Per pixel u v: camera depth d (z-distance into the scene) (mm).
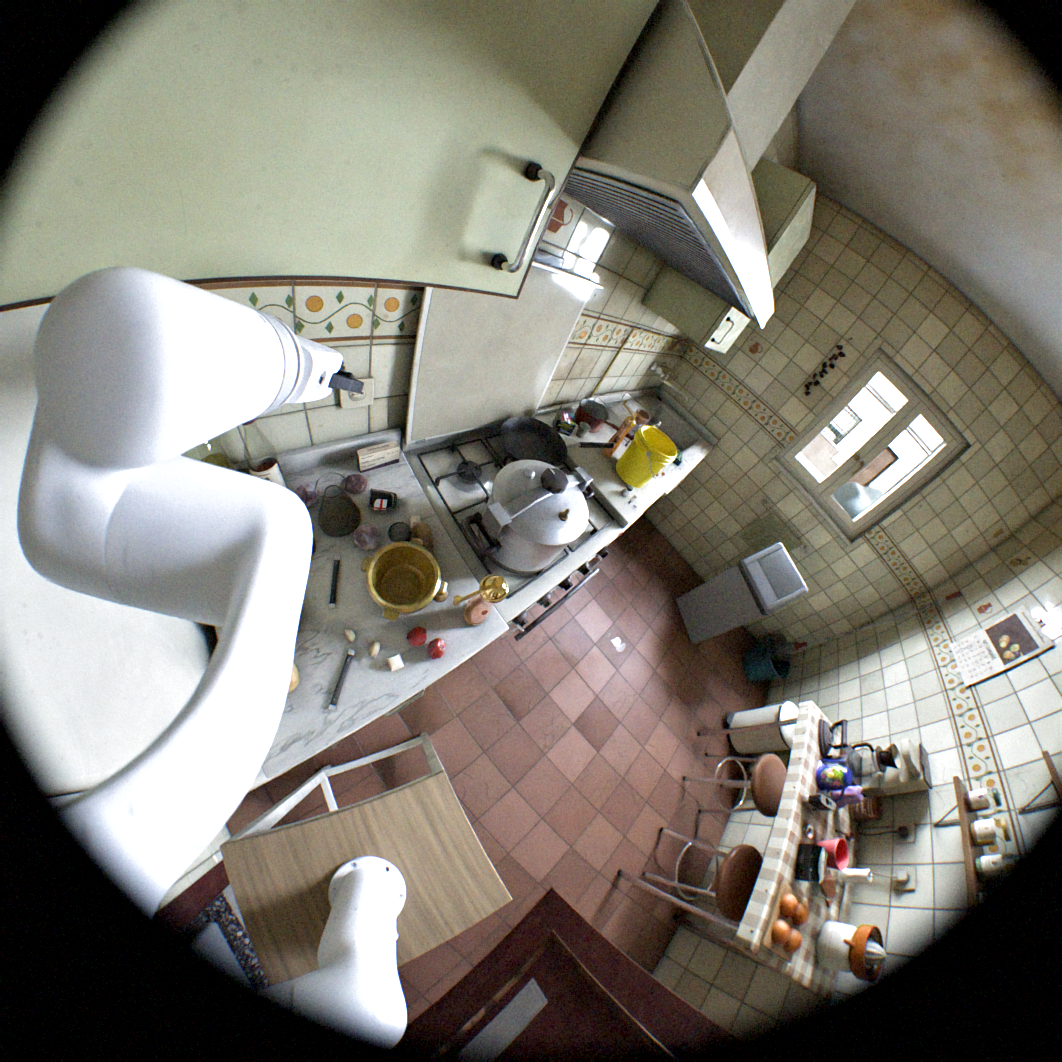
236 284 275
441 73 110
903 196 583
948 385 835
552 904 434
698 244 331
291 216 126
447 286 255
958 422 823
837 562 1419
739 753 1151
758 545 1740
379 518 606
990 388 666
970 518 808
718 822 830
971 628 597
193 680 196
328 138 106
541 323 790
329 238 155
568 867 594
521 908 430
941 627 763
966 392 768
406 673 420
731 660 1679
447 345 635
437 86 116
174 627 209
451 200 193
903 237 774
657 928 402
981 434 735
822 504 1481
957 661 563
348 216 153
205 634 278
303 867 141
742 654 1751
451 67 109
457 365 699
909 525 1080
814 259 1174
